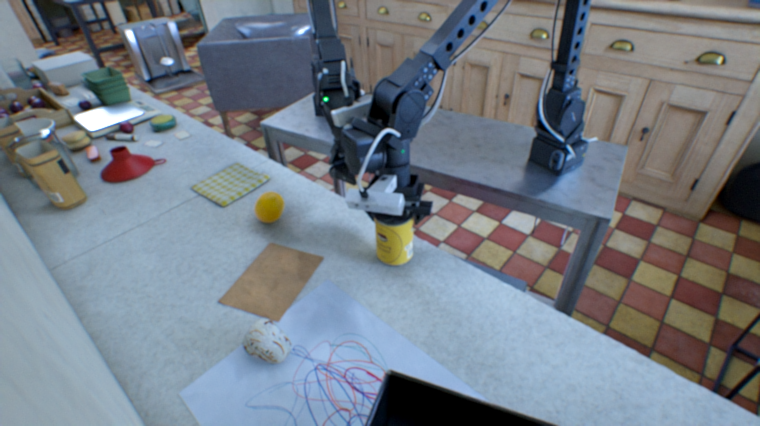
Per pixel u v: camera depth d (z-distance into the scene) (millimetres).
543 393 564
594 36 1909
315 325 671
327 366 611
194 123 1337
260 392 582
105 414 356
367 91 3151
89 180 1076
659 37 1744
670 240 1884
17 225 842
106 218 936
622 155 1001
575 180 923
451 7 2326
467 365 603
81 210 966
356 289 731
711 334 1484
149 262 811
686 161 1909
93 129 1264
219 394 582
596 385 570
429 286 729
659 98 1856
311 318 683
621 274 1731
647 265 1766
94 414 317
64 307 620
